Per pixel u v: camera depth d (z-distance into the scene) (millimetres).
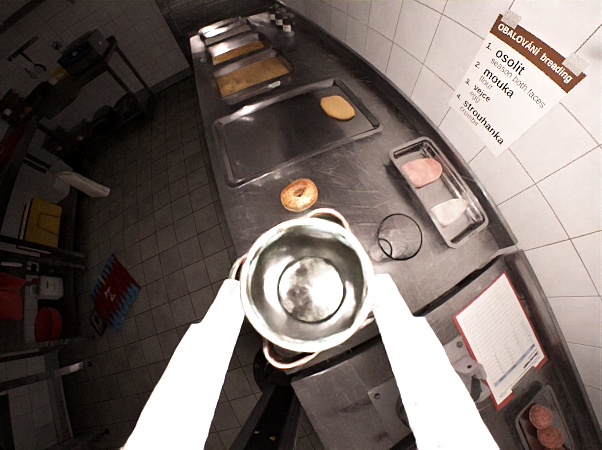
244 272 120
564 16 149
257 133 630
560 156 255
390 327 91
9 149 883
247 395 1058
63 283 1159
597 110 169
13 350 588
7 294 639
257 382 1052
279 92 705
